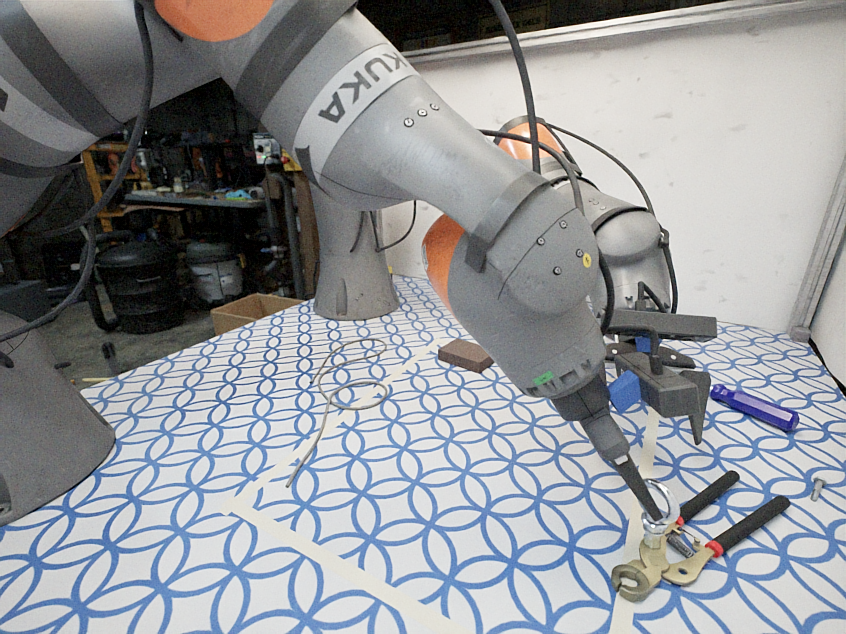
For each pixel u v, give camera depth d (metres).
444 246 0.371
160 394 0.734
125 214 3.673
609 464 0.554
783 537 0.445
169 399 0.719
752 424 0.631
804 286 0.891
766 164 0.884
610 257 0.589
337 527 0.465
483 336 0.381
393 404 0.695
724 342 0.906
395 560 0.426
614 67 0.963
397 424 0.643
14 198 0.456
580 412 0.392
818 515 0.472
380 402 0.697
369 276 1.054
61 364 0.551
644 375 0.383
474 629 0.363
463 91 1.152
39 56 0.341
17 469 0.482
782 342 0.903
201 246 3.171
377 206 0.370
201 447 0.597
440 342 0.925
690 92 0.907
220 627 0.367
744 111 0.877
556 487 0.517
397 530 0.460
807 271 0.894
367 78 0.321
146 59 0.359
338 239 1.008
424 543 0.444
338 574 0.412
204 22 0.300
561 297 0.323
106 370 2.453
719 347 0.883
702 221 0.975
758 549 0.432
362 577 0.409
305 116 0.330
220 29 0.302
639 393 0.393
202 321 3.180
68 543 0.450
